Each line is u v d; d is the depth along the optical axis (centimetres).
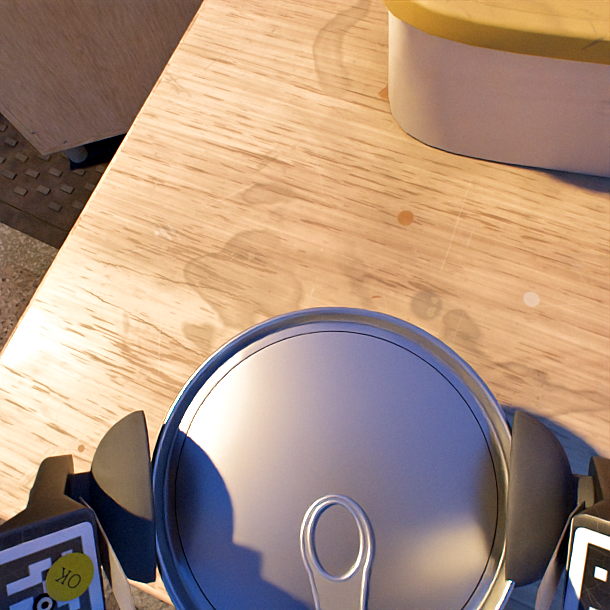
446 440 12.1
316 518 11.9
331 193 20.5
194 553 11.9
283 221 20.4
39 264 108.0
